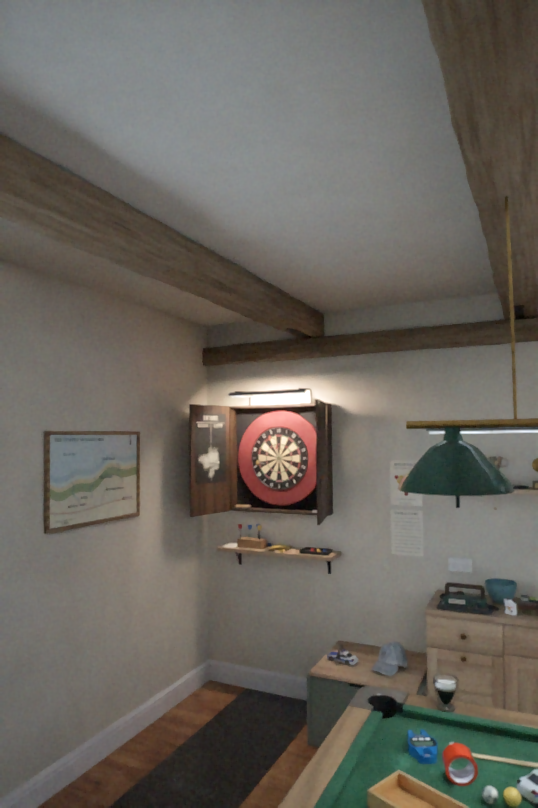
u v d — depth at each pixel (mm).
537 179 1531
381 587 3688
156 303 3627
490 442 3430
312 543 3917
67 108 1452
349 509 3810
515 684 2925
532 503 3309
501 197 1634
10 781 2605
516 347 3388
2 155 1548
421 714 2053
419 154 1722
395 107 1469
